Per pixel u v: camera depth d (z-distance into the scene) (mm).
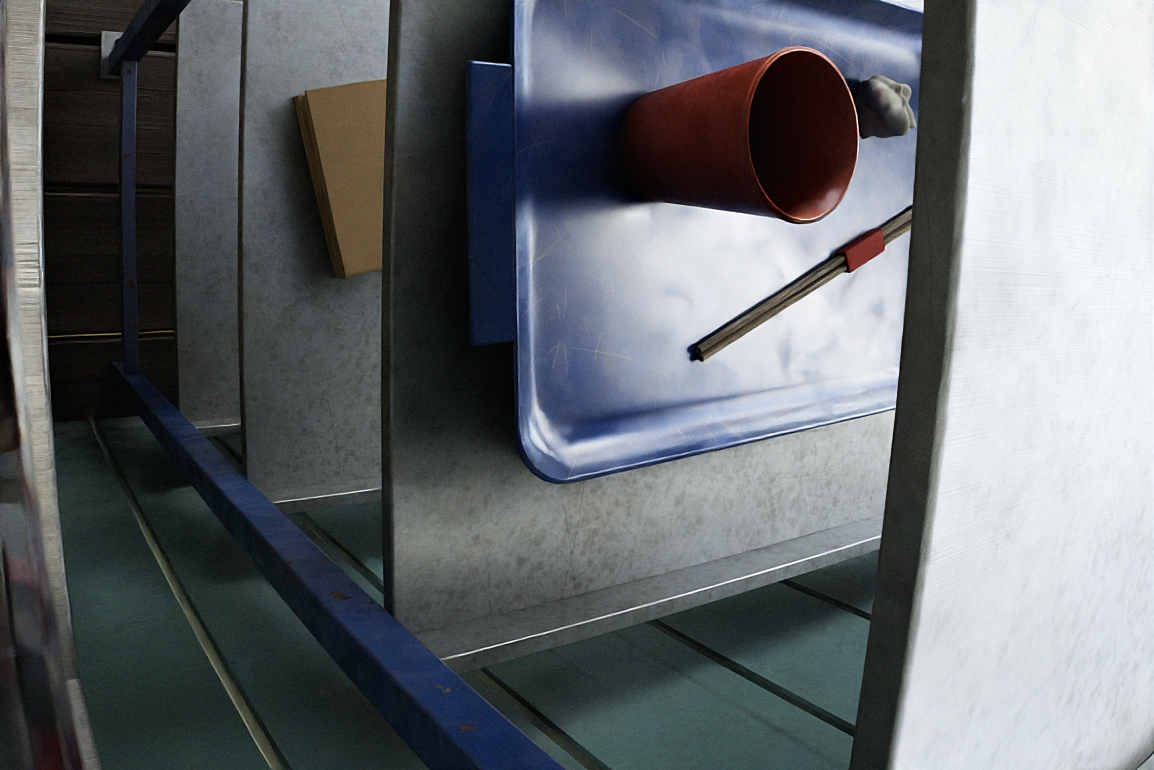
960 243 158
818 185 392
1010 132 163
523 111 382
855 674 500
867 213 545
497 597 425
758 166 421
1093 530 221
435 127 366
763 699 469
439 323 383
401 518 386
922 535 168
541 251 404
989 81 156
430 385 385
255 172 567
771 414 507
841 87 372
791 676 497
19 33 281
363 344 634
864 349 564
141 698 429
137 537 662
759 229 487
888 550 174
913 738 178
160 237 1087
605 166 417
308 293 603
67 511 709
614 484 458
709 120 358
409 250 368
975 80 153
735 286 483
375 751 402
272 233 581
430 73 360
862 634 555
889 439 605
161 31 790
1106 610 239
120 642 487
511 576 428
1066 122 177
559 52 392
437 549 400
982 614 187
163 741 392
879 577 176
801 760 410
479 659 387
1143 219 211
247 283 576
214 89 772
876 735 178
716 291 475
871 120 511
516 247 372
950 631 179
